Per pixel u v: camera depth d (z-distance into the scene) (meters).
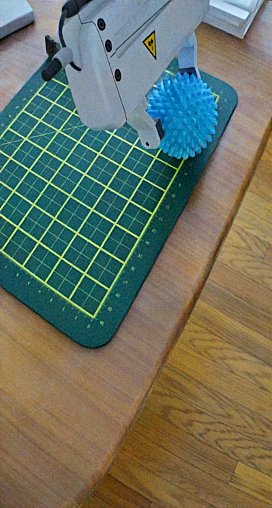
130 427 0.348
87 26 0.351
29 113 0.514
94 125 0.380
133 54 0.387
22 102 0.523
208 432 1.028
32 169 0.472
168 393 1.085
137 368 0.368
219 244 0.436
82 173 0.471
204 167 0.479
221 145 0.497
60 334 0.383
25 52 0.575
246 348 1.147
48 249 0.424
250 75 0.557
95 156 0.483
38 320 0.389
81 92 0.370
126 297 0.400
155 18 0.413
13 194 0.456
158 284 0.411
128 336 0.384
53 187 0.461
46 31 0.597
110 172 0.472
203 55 0.574
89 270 0.413
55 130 0.501
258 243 1.317
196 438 1.021
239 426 1.034
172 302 0.401
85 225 0.438
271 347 1.146
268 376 1.103
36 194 0.456
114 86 0.367
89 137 0.496
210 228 0.442
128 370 0.367
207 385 1.095
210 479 0.961
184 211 0.452
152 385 0.366
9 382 0.357
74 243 0.428
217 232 0.440
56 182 0.464
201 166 0.477
